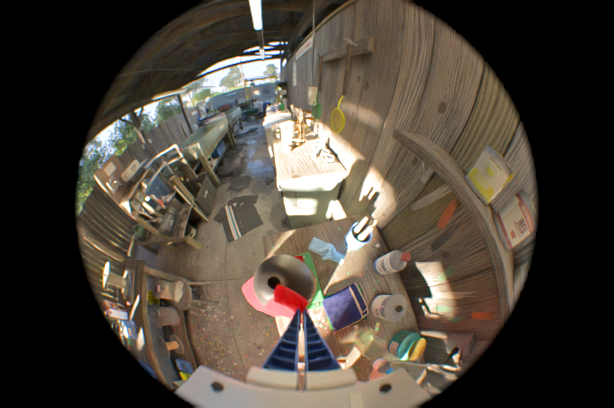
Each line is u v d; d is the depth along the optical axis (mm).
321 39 439
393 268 367
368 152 600
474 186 100
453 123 147
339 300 411
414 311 344
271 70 28495
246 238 1464
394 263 367
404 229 460
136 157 1203
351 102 574
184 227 1012
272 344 728
